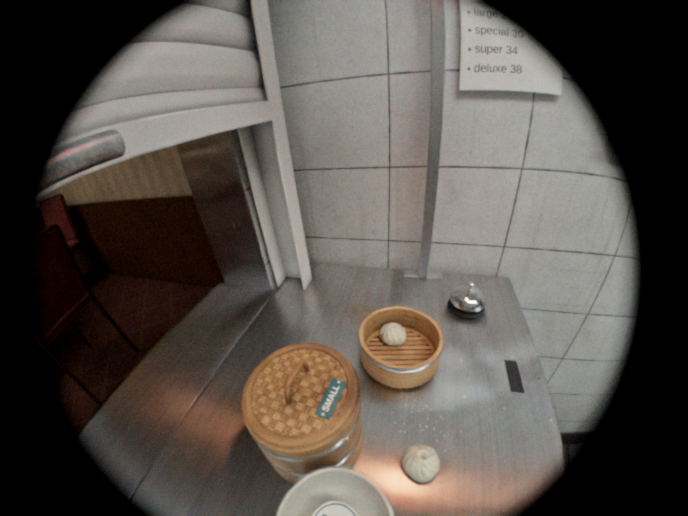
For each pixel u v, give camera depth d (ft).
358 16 1.575
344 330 1.924
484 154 1.842
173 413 1.460
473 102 1.682
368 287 2.319
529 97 1.552
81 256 8.521
